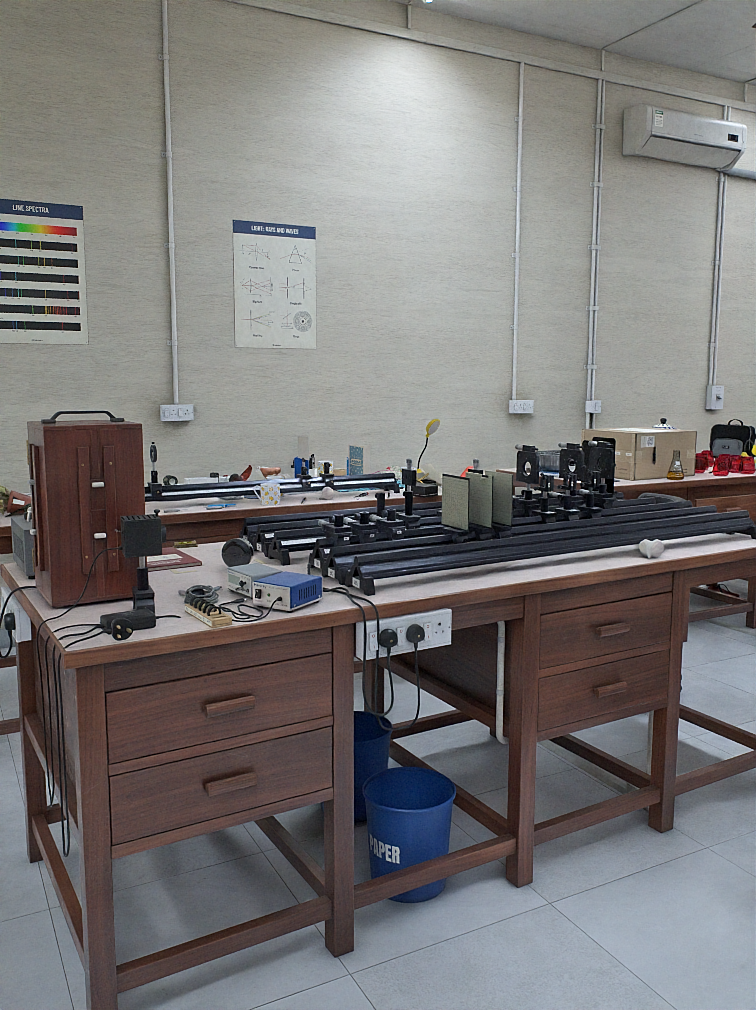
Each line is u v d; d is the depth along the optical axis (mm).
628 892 2382
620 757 3227
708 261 6531
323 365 5159
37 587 2121
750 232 6703
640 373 6347
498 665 2362
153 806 1825
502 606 2257
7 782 3014
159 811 1833
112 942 1811
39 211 4333
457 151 5409
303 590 1978
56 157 4343
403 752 2929
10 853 2567
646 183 6156
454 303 5532
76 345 4494
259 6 4702
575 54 5737
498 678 2367
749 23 5387
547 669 2360
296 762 1990
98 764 1752
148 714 1795
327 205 5049
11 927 2223
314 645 1983
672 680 2629
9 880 2430
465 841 2641
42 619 1894
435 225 5400
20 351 4373
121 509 2015
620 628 2450
